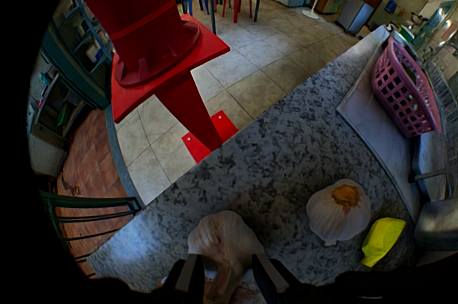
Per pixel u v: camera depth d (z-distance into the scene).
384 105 0.169
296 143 0.131
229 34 1.464
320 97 0.160
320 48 1.637
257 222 0.097
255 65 1.288
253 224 0.095
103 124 0.756
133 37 0.108
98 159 0.614
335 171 0.125
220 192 0.103
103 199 0.309
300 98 0.154
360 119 0.155
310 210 0.088
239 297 0.052
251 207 0.102
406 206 0.111
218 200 0.100
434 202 0.071
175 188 0.096
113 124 0.791
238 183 0.109
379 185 0.124
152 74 0.157
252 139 0.126
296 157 0.126
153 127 0.885
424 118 0.108
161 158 0.810
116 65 0.154
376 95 0.176
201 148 0.889
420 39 0.835
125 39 0.102
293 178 0.117
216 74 1.175
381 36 0.415
